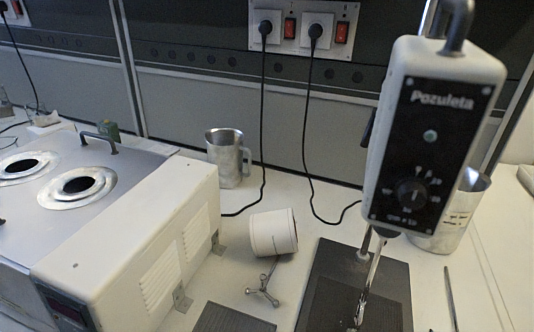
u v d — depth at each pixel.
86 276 0.384
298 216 0.811
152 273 0.472
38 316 0.468
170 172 0.599
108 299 0.388
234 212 0.819
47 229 0.467
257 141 0.991
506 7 0.605
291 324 0.552
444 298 0.606
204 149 1.102
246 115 0.962
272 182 0.947
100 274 0.387
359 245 0.725
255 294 0.604
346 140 0.869
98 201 0.529
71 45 1.115
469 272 0.664
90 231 0.453
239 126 0.992
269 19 0.778
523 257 0.706
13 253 0.425
